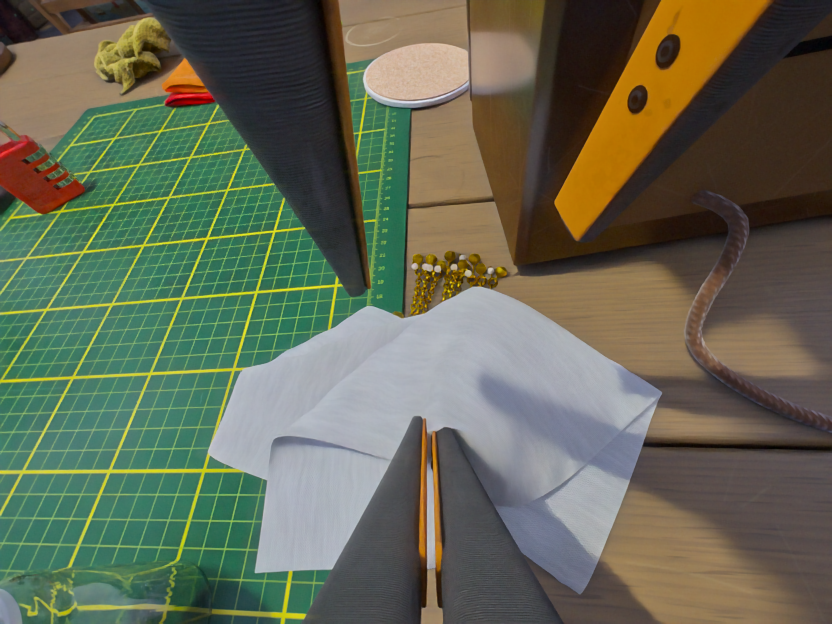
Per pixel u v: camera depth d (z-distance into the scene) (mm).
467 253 210
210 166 295
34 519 166
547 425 133
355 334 173
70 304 237
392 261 212
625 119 56
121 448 178
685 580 122
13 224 298
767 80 115
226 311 213
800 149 139
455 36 351
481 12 174
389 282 204
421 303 192
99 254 259
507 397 125
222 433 164
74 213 292
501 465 117
